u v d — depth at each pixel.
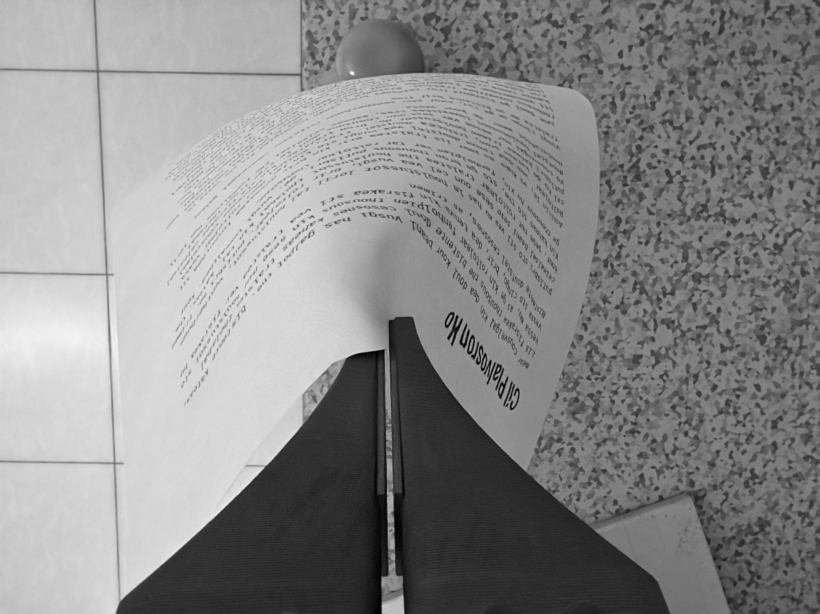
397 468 0.097
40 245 1.255
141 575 0.158
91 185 1.240
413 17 0.335
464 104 0.241
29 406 1.295
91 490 1.315
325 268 0.139
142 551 0.162
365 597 0.078
